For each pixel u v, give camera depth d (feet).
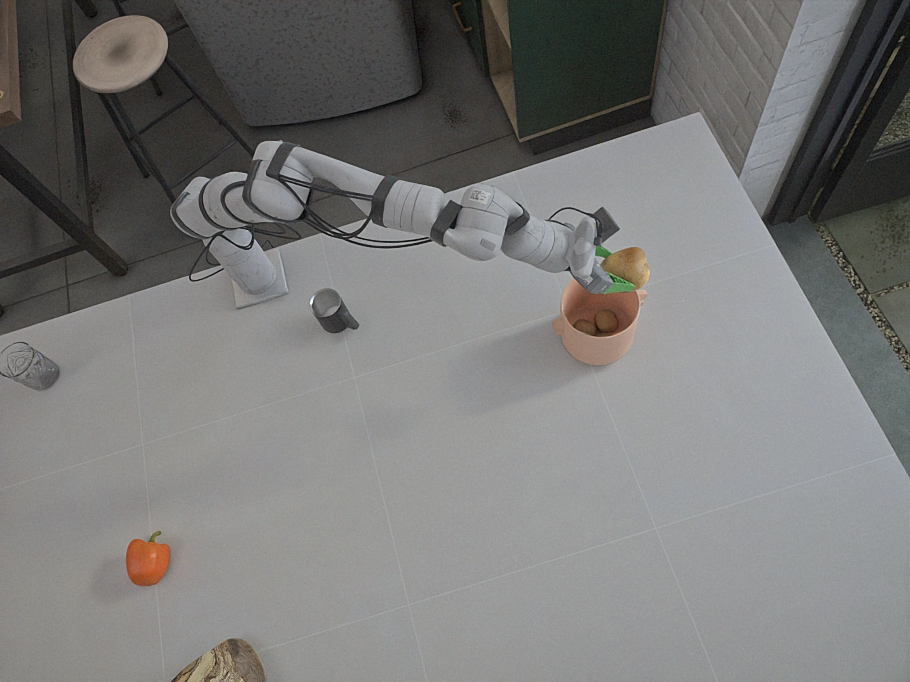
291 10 7.984
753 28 6.049
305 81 8.922
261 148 3.469
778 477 4.451
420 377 5.070
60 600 4.795
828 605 4.129
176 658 4.535
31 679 4.613
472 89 9.534
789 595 4.179
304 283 5.526
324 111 9.411
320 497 4.823
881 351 7.343
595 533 4.474
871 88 6.321
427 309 5.281
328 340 5.296
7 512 5.110
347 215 9.001
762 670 4.046
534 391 4.906
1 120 6.409
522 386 4.933
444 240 3.340
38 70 10.923
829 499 4.357
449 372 5.053
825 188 7.584
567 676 4.176
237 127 9.866
